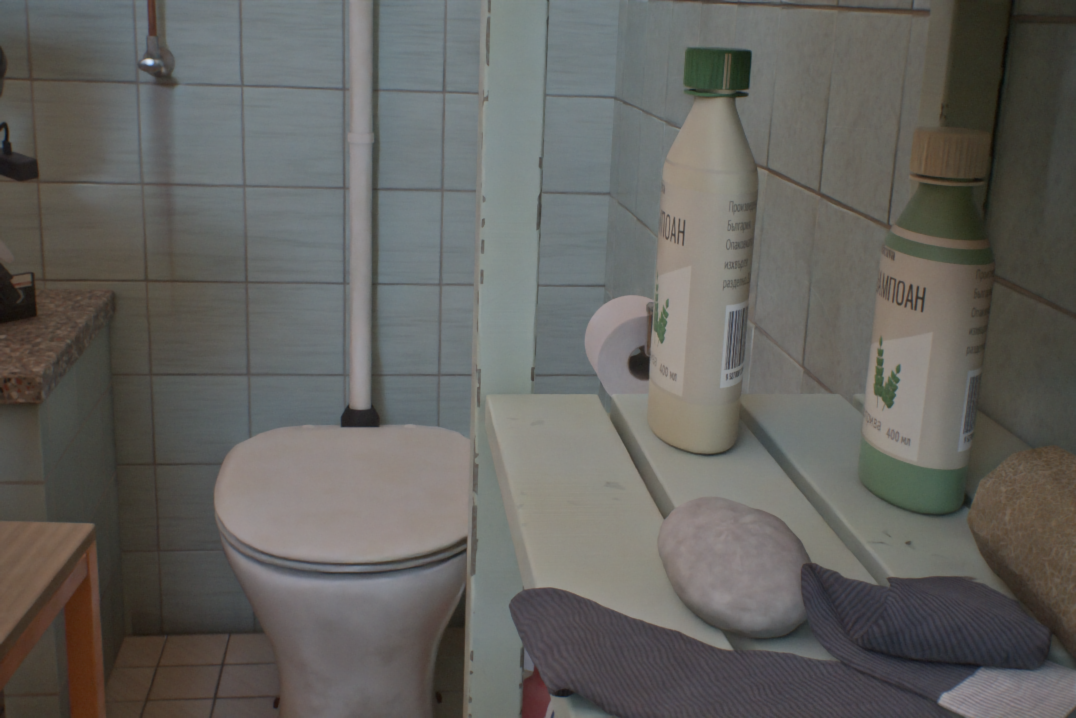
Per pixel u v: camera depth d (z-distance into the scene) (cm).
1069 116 69.3
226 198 199.1
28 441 160.7
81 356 182.6
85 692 118.4
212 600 216.6
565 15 198.3
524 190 74.4
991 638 46.2
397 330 208.2
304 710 168.7
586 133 203.6
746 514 52.1
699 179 64.6
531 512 59.9
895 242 60.8
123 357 203.6
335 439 182.2
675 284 66.9
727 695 44.2
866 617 47.8
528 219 74.9
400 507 159.5
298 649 159.8
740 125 65.8
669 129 164.2
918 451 60.6
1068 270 69.3
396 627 156.3
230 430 209.1
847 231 101.9
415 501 161.6
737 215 64.6
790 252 115.9
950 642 45.9
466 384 212.2
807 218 111.4
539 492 62.3
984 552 53.2
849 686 45.0
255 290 203.5
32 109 192.2
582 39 199.6
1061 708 44.2
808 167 111.2
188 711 194.7
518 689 83.0
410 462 174.6
